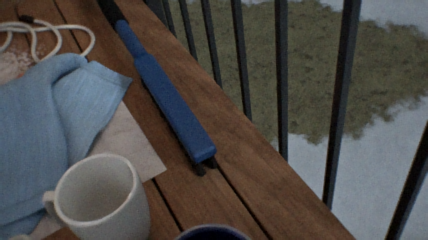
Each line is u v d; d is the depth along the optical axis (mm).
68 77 604
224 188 489
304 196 468
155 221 470
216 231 360
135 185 380
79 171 412
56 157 528
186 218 468
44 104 554
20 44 761
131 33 654
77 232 372
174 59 673
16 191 513
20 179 526
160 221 469
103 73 635
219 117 570
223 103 588
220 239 371
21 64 717
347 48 402
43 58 695
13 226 485
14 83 579
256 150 522
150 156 536
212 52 774
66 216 368
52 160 527
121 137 565
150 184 507
